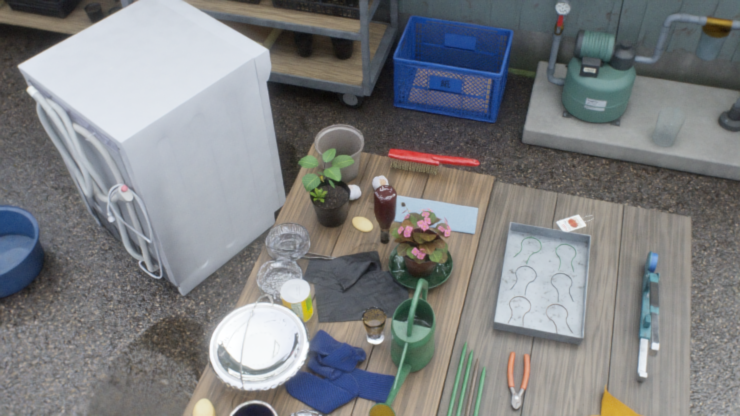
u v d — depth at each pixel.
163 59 2.658
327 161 2.058
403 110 3.775
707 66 3.658
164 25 2.791
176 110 2.499
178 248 2.874
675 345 1.962
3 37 4.228
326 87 3.645
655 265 2.067
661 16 3.528
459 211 2.239
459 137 3.642
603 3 3.558
